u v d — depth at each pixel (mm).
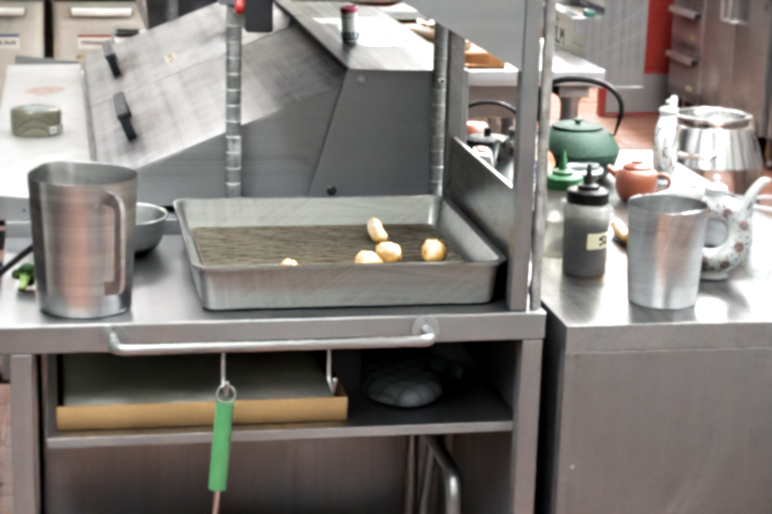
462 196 2706
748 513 2534
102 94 3541
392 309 2386
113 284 2274
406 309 2388
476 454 2734
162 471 2875
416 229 2737
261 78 3106
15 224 2724
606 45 4626
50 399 2496
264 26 2398
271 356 2651
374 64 2879
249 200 2723
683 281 2485
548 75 2321
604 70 4441
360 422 2441
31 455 2316
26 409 2298
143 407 2387
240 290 2347
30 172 2325
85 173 2390
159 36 3971
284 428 2410
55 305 2303
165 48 3787
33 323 2277
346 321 2346
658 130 3264
